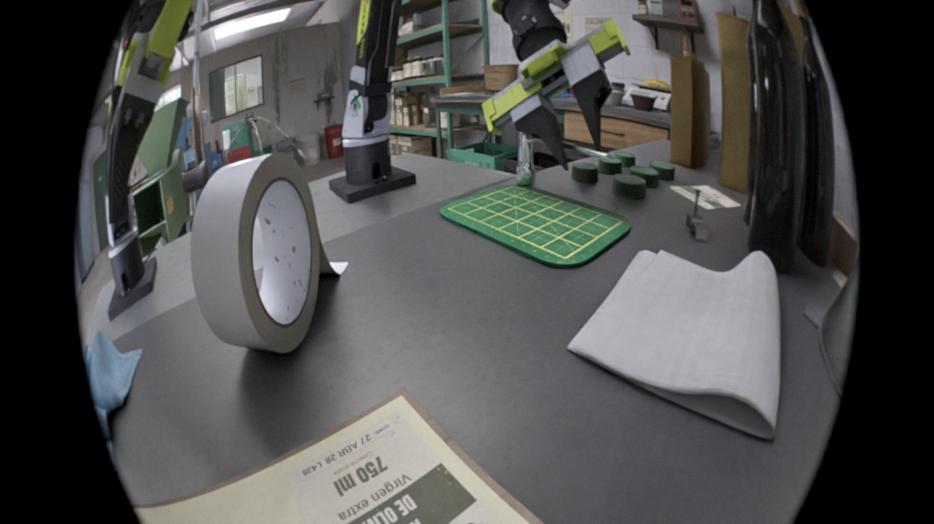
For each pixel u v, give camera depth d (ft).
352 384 0.553
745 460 0.305
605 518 0.324
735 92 1.267
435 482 0.372
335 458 0.394
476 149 9.620
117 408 0.325
